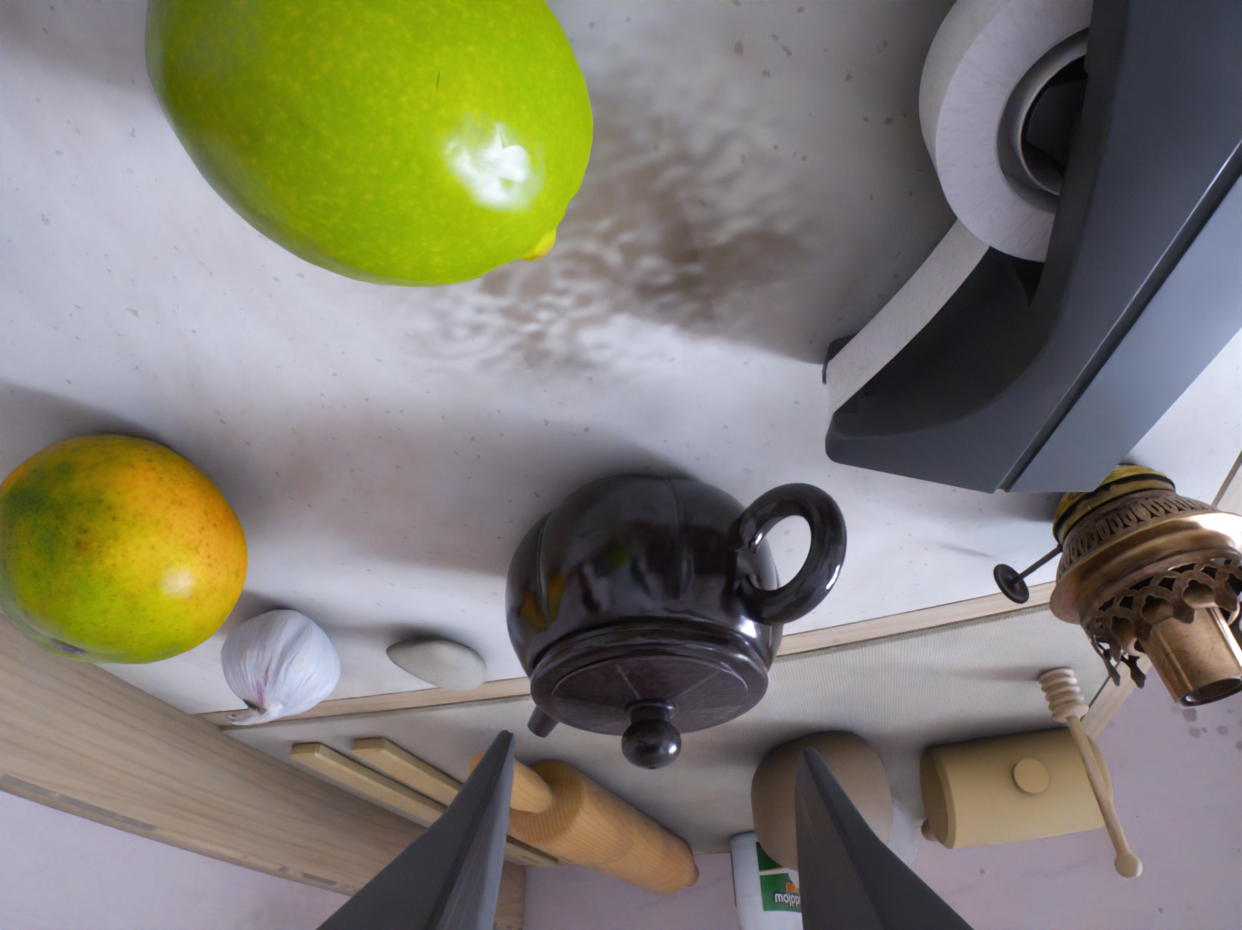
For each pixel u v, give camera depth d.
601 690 0.186
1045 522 0.244
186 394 0.188
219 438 0.202
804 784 0.128
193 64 0.073
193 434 0.200
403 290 0.164
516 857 0.651
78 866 0.326
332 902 0.503
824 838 0.113
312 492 0.223
